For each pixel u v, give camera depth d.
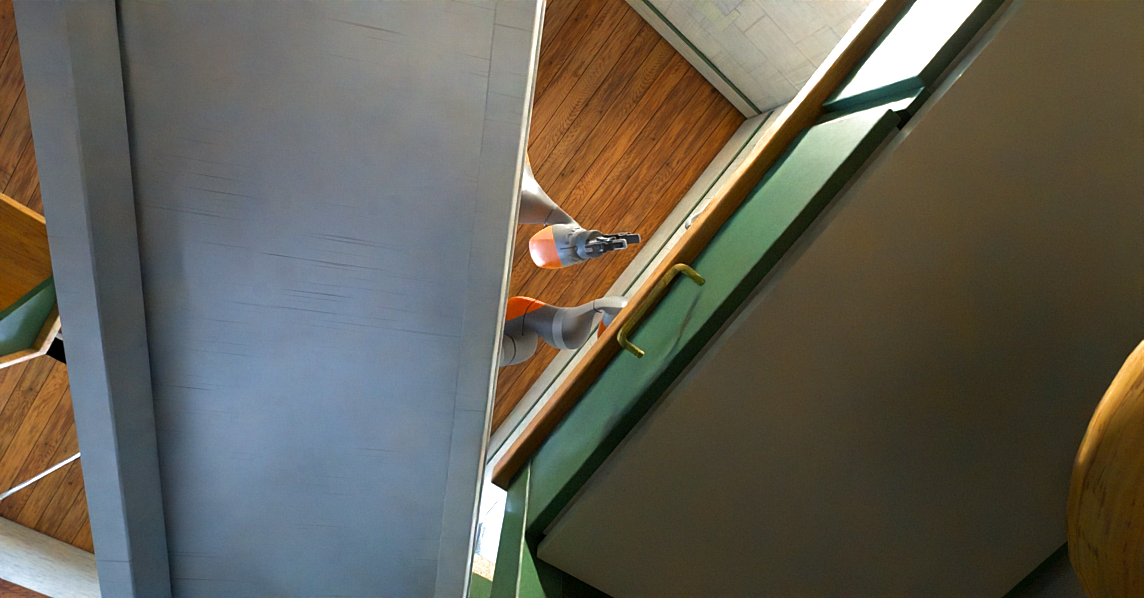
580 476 0.354
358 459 0.413
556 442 0.430
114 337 0.333
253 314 0.367
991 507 0.385
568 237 0.903
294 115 0.329
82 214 0.300
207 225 0.345
